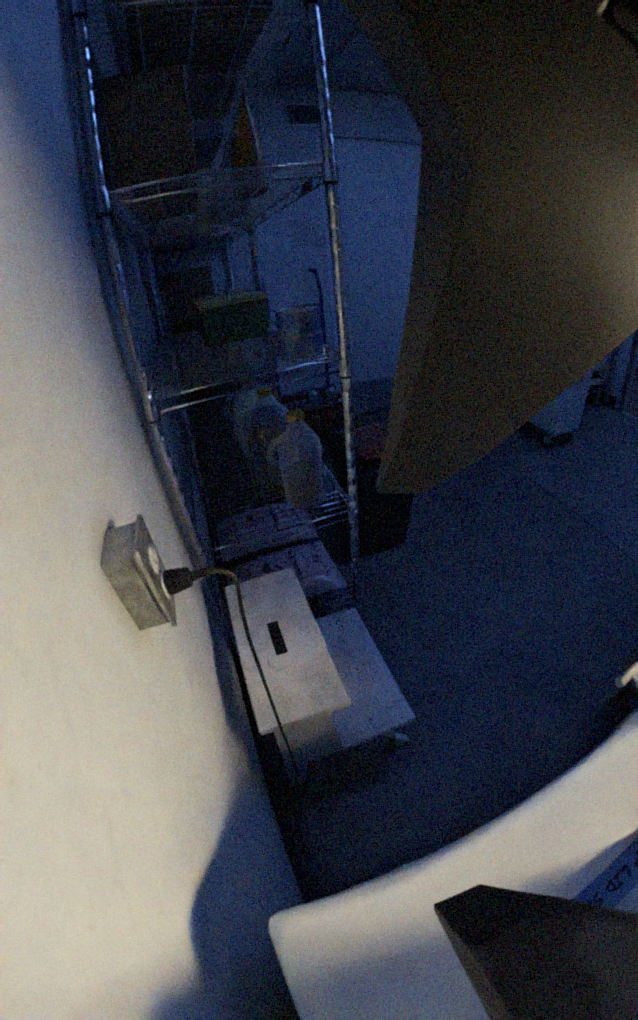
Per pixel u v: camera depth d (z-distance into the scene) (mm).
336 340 2558
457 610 1405
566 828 198
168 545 705
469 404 54
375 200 2063
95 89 488
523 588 1443
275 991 225
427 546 1711
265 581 947
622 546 1540
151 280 1224
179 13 322
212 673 743
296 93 1492
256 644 797
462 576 1542
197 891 231
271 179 538
